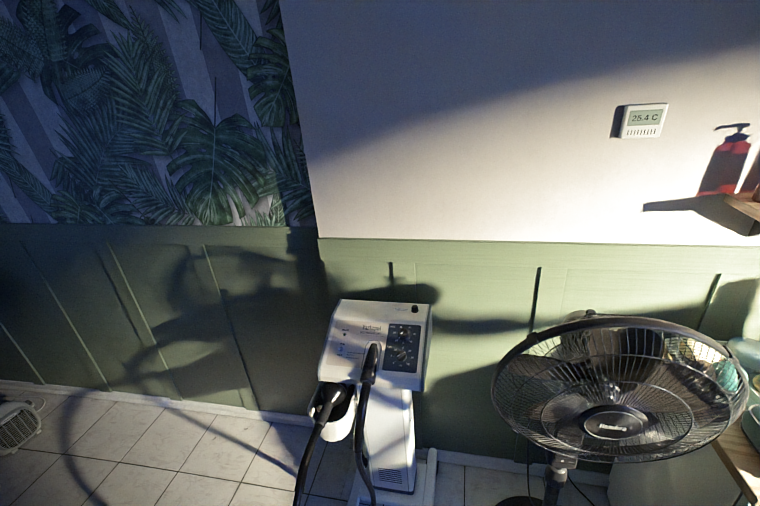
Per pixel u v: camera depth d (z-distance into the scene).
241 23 1.092
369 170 1.139
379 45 0.971
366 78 1.015
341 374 1.092
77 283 1.793
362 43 0.976
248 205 1.386
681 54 0.857
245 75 1.161
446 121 1.027
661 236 1.055
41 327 2.020
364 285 1.347
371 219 1.216
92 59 1.239
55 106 1.352
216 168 1.339
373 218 1.213
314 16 0.969
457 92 0.986
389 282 1.319
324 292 1.498
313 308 1.550
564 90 0.934
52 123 1.389
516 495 1.553
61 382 2.247
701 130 0.918
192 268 1.595
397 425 1.304
